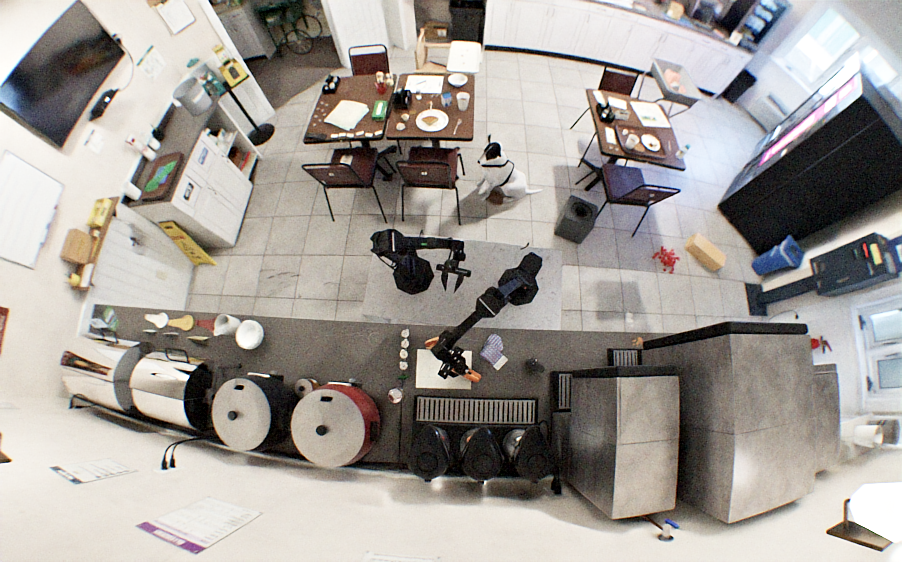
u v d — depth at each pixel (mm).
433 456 922
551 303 1564
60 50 727
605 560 561
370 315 1535
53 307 1098
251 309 2355
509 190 2430
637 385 782
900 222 1069
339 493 945
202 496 687
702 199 2736
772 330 665
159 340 1377
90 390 944
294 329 1418
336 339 1412
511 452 1039
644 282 2483
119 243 1596
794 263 2057
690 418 776
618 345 1432
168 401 969
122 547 345
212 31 1718
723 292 2484
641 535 652
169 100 1768
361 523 747
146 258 1875
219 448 1170
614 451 747
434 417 1326
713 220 2678
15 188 758
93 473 552
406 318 1530
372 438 1089
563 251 2530
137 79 1403
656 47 2708
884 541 252
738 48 2332
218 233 2226
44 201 961
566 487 1097
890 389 1149
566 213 2302
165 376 995
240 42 2810
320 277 2433
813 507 525
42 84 708
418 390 1366
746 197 2311
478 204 2618
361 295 2403
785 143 1887
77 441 702
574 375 1104
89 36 865
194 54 1760
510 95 2978
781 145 1959
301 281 2422
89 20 812
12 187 738
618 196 2160
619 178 2202
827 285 1577
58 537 267
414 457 925
